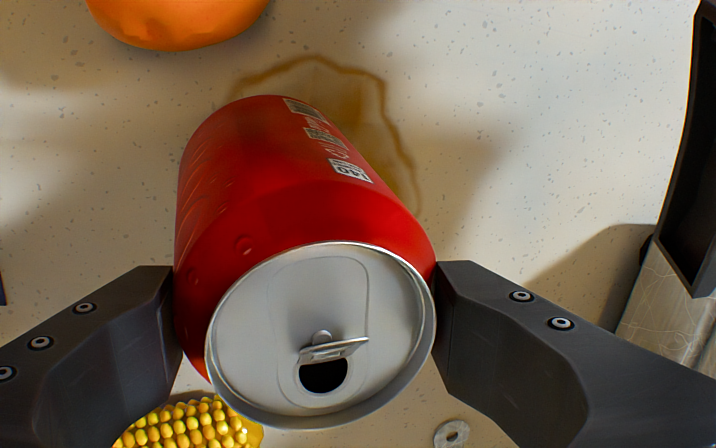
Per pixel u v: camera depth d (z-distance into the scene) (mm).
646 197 278
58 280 207
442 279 128
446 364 123
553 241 271
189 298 115
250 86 197
